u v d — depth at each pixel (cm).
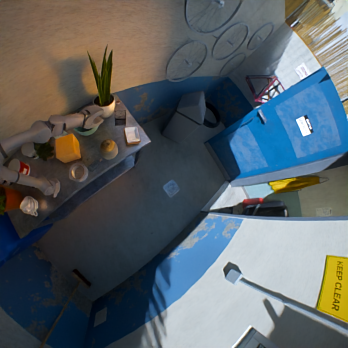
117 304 76.5
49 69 26.5
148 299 73.8
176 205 169.6
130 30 34.9
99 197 132.7
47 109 44.1
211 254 92.3
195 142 206.8
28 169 42.9
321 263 21.2
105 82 45.7
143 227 145.8
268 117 101.6
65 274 87.0
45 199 47.1
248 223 94.8
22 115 31.0
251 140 136.3
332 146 50.7
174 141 190.3
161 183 167.9
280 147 106.9
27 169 41.9
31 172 44.9
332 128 44.9
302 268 28.4
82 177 56.0
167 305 60.7
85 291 90.2
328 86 31.8
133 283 105.1
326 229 30.3
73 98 54.6
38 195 45.2
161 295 73.7
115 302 80.2
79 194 107.7
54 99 43.3
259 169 147.6
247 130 133.3
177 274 91.4
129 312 62.6
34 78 23.5
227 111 225.3
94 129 58.6
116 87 74.4
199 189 189.9
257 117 112.8
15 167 33.0
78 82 47.2
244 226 95.4
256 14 35.4
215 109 239.1
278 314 18.5
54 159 53.5
